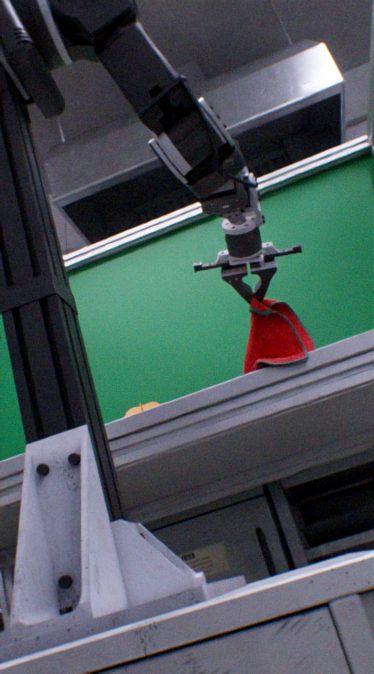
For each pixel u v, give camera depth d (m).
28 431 0.575
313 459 1.624
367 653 0.309
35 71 0.731
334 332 1.772
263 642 0.322
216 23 2.862
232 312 1.872
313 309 1.810
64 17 0.738
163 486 1.534
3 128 0.718
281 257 1.888
